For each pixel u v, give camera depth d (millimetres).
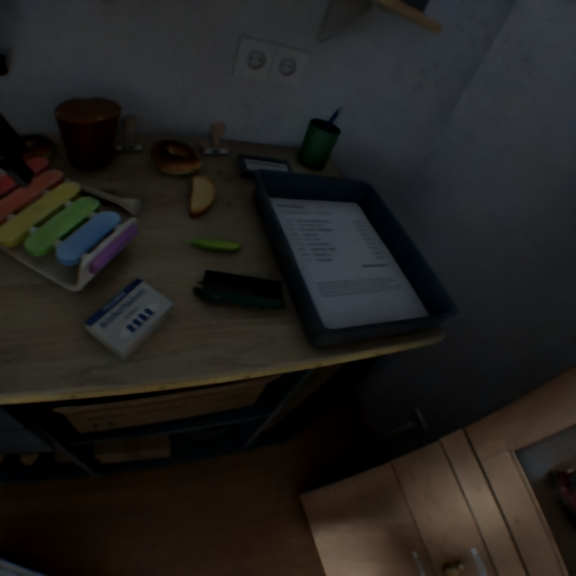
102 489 876
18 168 270
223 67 590
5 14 360
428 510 499
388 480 602
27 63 442
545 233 632
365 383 1298
